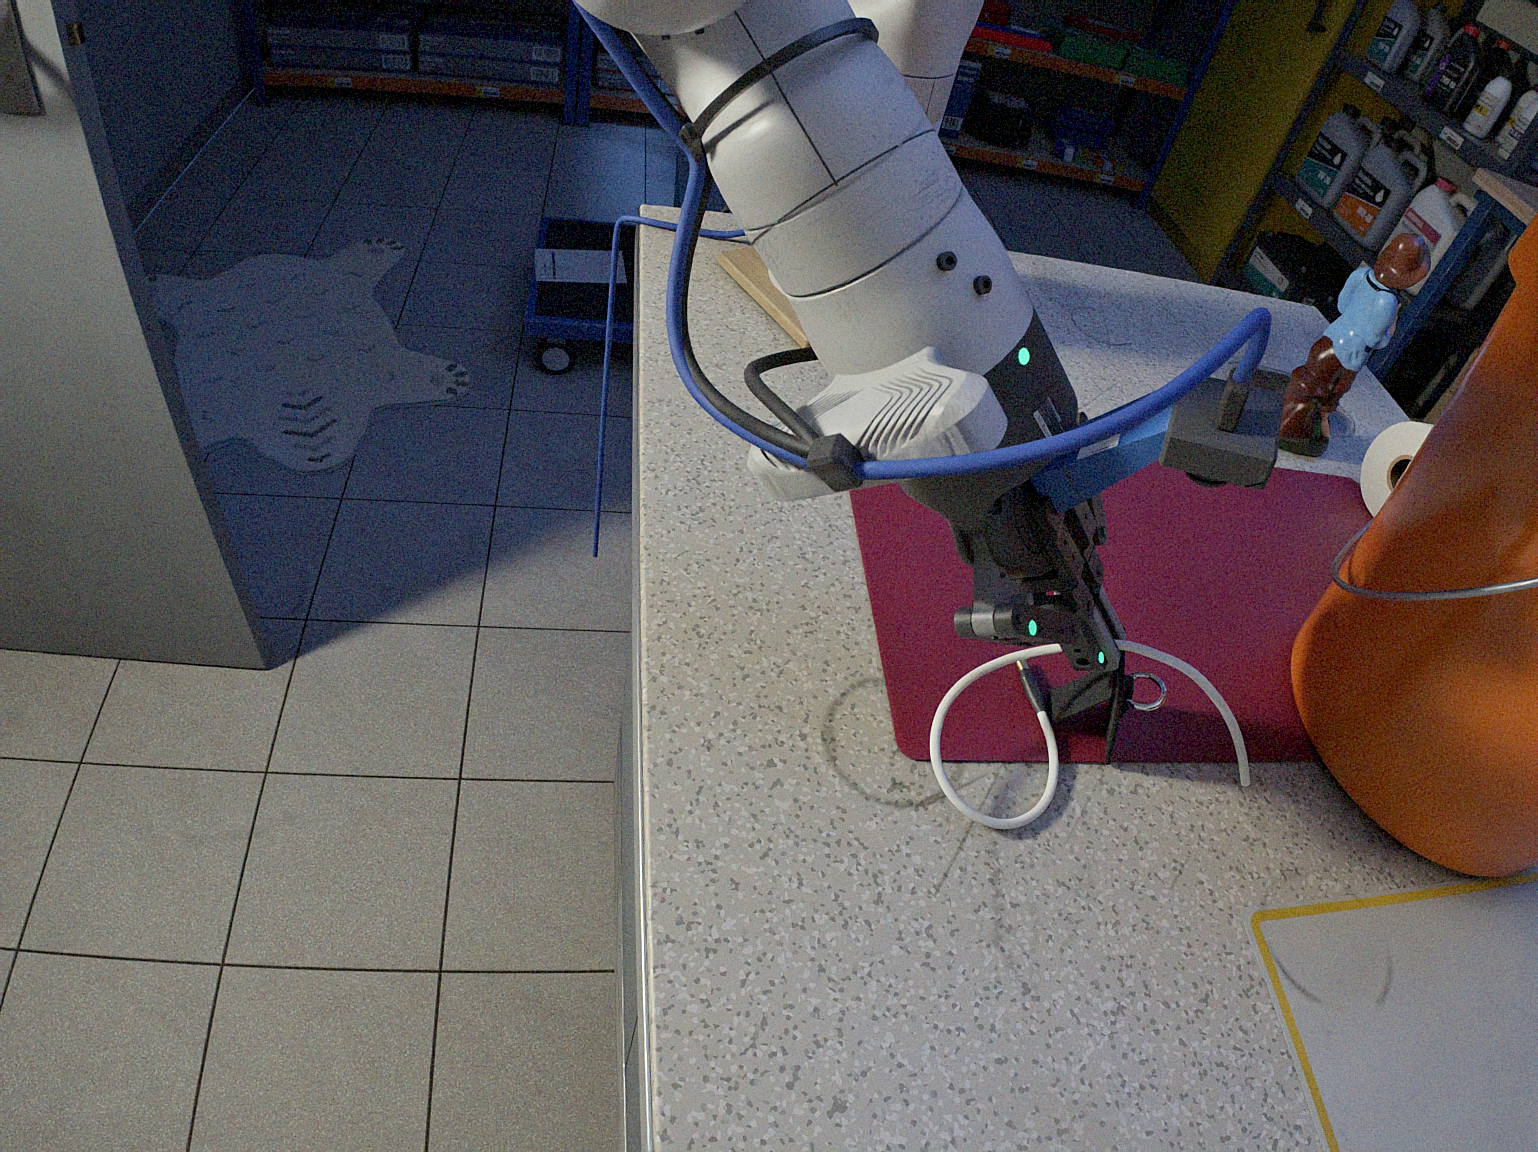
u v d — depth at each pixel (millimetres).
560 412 1986
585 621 1622
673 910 350
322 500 1698
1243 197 2819
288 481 1715
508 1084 1107
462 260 2325
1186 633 500
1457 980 380
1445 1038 360
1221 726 459
